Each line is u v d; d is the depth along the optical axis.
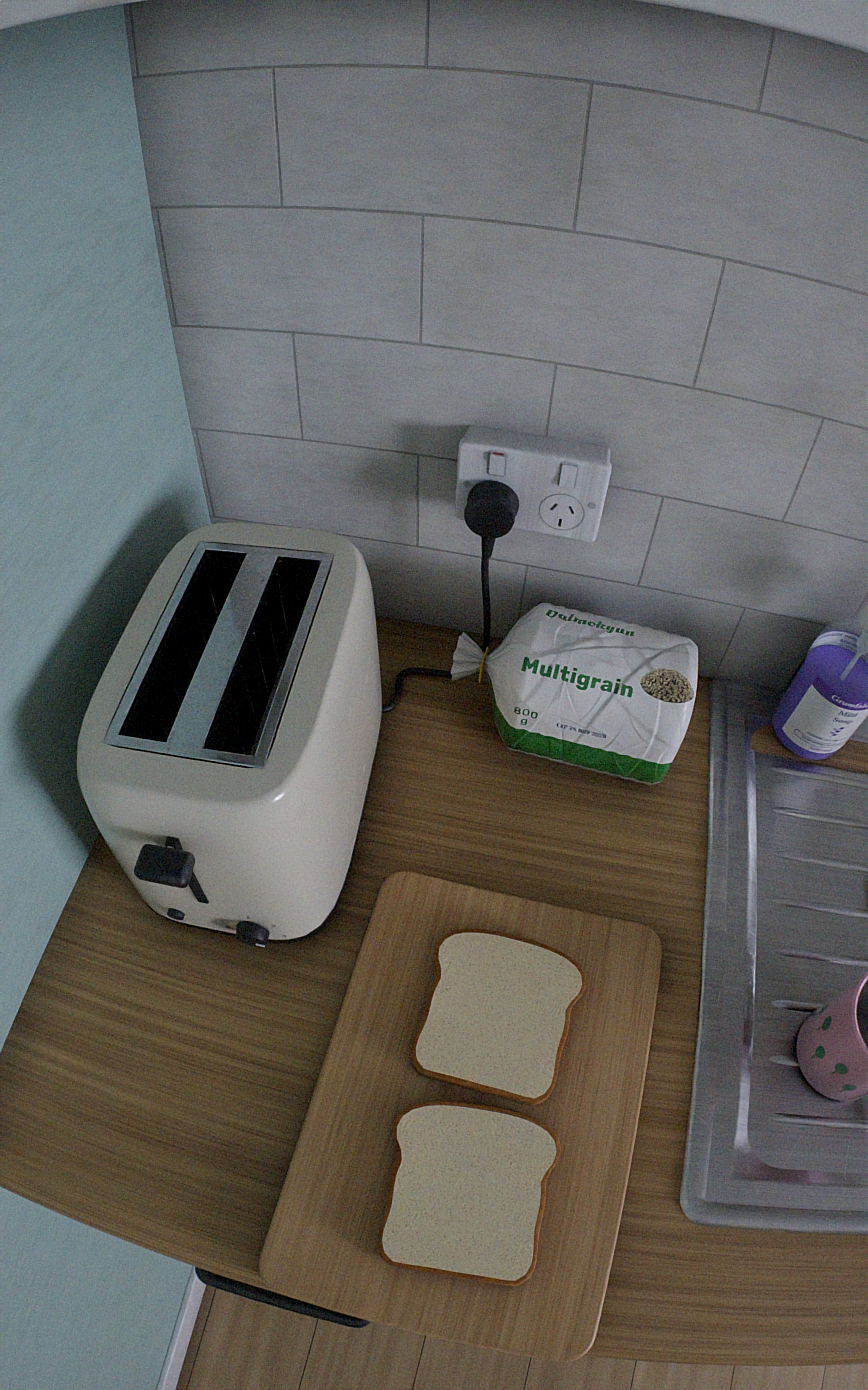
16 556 0.445
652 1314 0.402
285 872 0.472
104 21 0.352
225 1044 0.514
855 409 0.491
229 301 0.536
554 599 0.708
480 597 0.727
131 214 0.462
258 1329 1.018
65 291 0.422
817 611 0.643
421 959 0.545
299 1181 0.444
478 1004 0.513
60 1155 0.453
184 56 0.389
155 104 0.418
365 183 0.448
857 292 0.426
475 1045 0.494
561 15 0.340
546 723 0.618
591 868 0.611
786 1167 0.464
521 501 0.594
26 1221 0.533
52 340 0.425
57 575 0.495
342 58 0.382
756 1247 0.426
